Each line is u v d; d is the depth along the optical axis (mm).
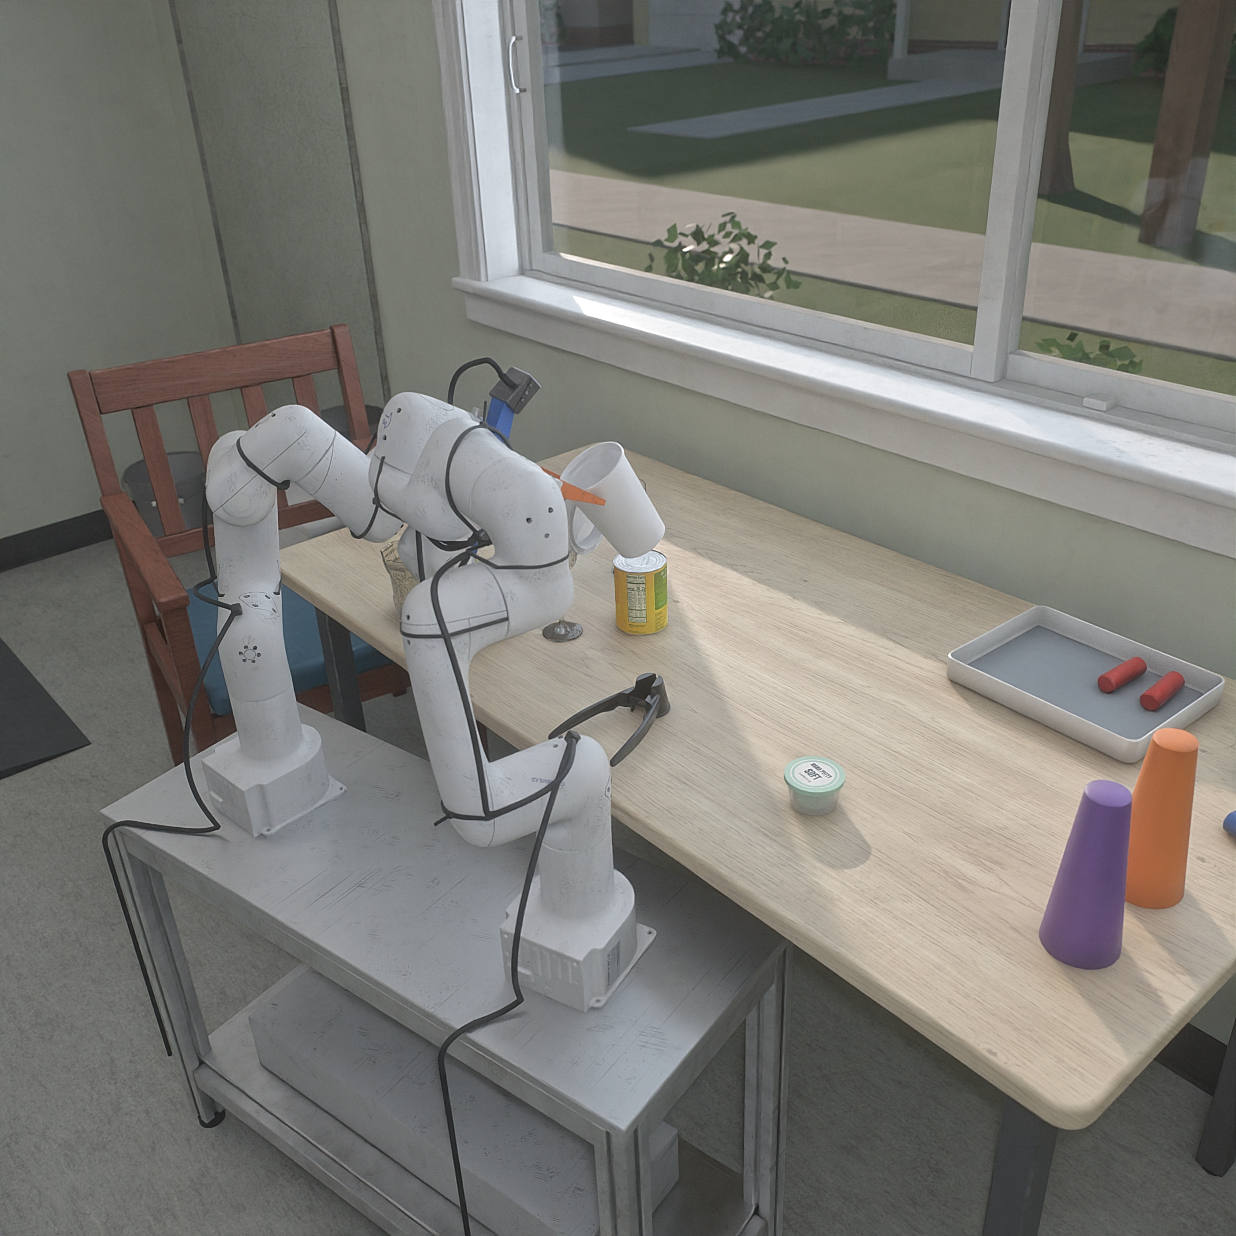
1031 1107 1028
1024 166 1724
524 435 2737
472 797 1142
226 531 1543
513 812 1164
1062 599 1785
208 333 3878
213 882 1487
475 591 1119
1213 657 1633
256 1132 1890
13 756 2795
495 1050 1235
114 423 3782
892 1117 1866
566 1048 1234
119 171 3540
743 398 2130
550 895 1279
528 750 1211
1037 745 1450
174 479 3880
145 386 2415
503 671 1649
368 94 2744
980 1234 1695
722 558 1926
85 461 3765
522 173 2571
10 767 2753
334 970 1387
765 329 2187
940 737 1472
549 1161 1537
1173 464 1586
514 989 1219
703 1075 1949
